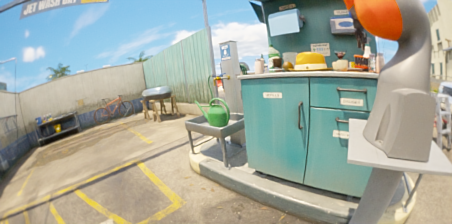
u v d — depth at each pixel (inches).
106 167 70.07
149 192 51.47
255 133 42.55
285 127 35.96
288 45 46.11
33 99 109.13
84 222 31.59
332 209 28.39
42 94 121.46
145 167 70.07
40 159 76.66
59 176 56.14
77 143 116.04
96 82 190.86
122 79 223.86
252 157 45.69
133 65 234.26
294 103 32.83
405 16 5.37
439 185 16.19
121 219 36.90
